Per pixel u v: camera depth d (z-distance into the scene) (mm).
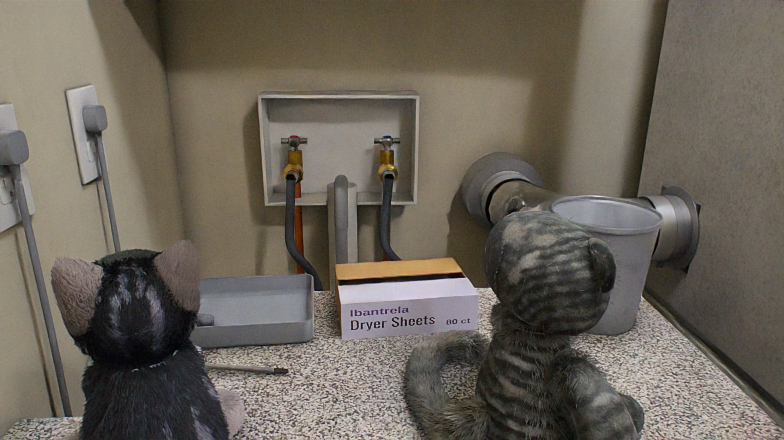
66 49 657
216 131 1036
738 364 750
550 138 1083
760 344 708
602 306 436
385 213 973
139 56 875
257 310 759
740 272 744
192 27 975
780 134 671
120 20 807
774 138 681
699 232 831
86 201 701
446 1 989
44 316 580
